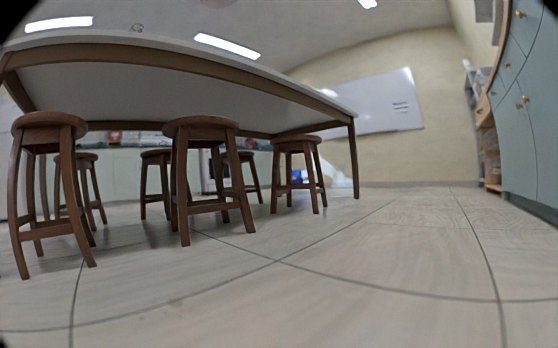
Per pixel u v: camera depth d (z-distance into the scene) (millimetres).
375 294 268
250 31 2171
